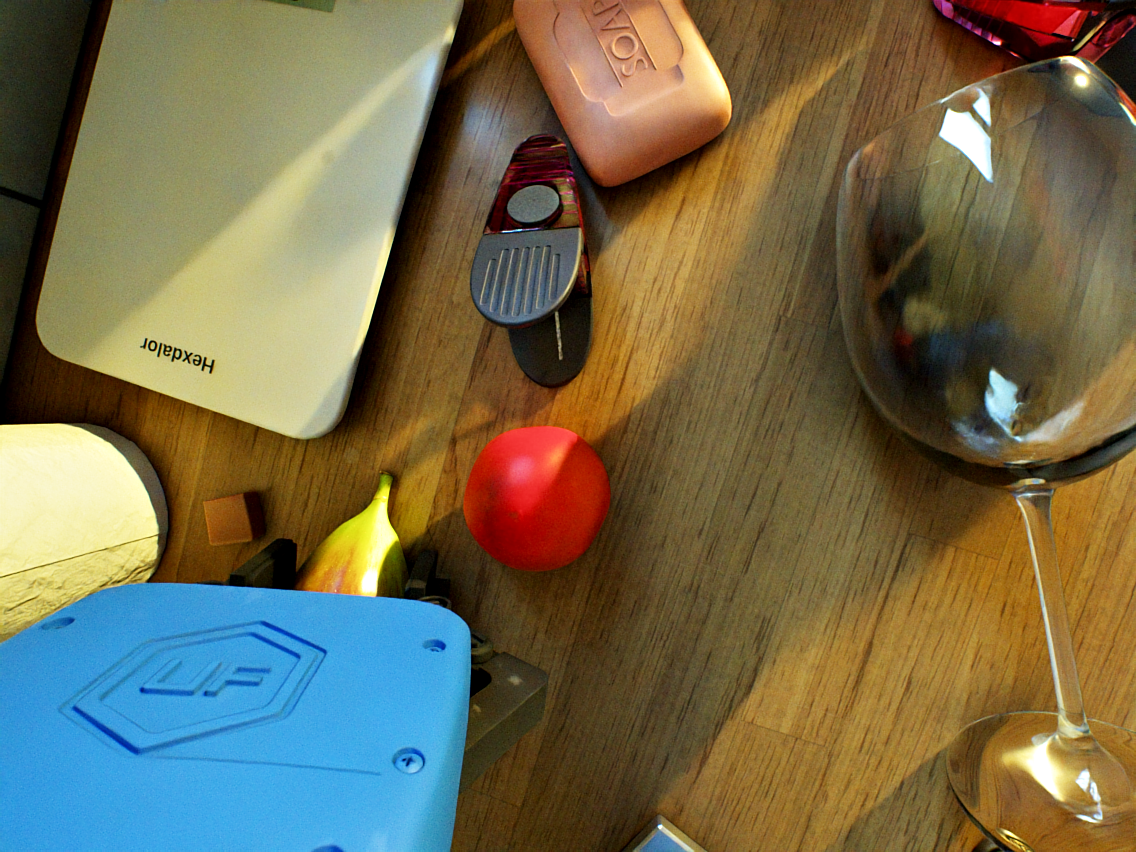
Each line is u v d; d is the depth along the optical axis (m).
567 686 0.215
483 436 0.215
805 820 0.206
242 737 0.077
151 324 0.211
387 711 0.090
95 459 0.210
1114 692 0.190
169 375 0.211
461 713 0.101
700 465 0.206
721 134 0.200
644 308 0.206
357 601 0.128
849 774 0.203
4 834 0.056
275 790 0.069
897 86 0.192
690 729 0.210
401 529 0.221
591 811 0.216
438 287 0.215
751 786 0.208
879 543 0.199
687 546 0.207
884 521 0.198
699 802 0.211
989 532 0.194
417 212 0.215
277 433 0.226
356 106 0.198
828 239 0.197
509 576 0.216
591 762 0.215
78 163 0.213
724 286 0.202
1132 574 0.188
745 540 0.205
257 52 0.202
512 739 0.127
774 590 0.204
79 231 0.214
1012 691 0.195
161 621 0.105
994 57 0.187
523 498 0.162
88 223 0.213
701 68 0.174
